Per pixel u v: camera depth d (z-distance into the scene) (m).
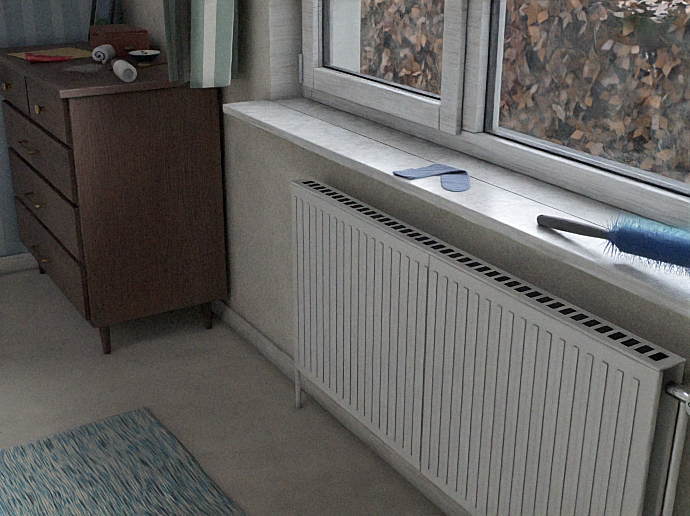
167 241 2.914
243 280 3.012
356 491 2.282
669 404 1.473
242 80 2.730
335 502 2.240
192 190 2.905
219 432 2.533
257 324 2.982
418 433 2.050
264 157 2.701
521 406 1.721
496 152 1.957
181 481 2.300
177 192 2.879
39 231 3.207
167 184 2.852
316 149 2.137
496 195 1.764
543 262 1.748
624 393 1.486
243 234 2.940
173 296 2.988
